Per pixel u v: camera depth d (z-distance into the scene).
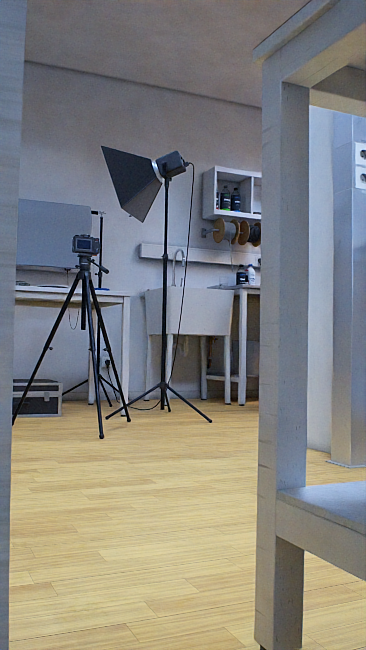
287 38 0.761
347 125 2.198
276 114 0.790
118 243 4.811
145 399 4.686
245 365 4.452
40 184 4.569
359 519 0.628
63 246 4.347
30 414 3.474
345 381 2.170
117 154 3.546
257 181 5.213
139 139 4.906
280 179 0.779
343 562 0.638
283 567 0.766
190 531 1.351
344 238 2.199
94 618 0.899
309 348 2.567
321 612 0.932
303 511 0.708
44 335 4.554
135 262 4.865
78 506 1.545
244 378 4.446
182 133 5.065
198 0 3.703
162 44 4.270
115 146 4.821
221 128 5.218
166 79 4.842
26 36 4.171
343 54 0.704
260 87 4.955
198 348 5.073
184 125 5.074
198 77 4.795
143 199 3.641
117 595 0.987
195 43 4.247
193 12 3.842
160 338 4.936
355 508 0.673
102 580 1.051
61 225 4.342
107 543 1.255
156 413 3.820
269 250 0.797
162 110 4.996
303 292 0.788
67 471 1.980
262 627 0.780
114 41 4.236
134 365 4.839
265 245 0.807
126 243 4.838
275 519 0.764
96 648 0.806
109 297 3.592
